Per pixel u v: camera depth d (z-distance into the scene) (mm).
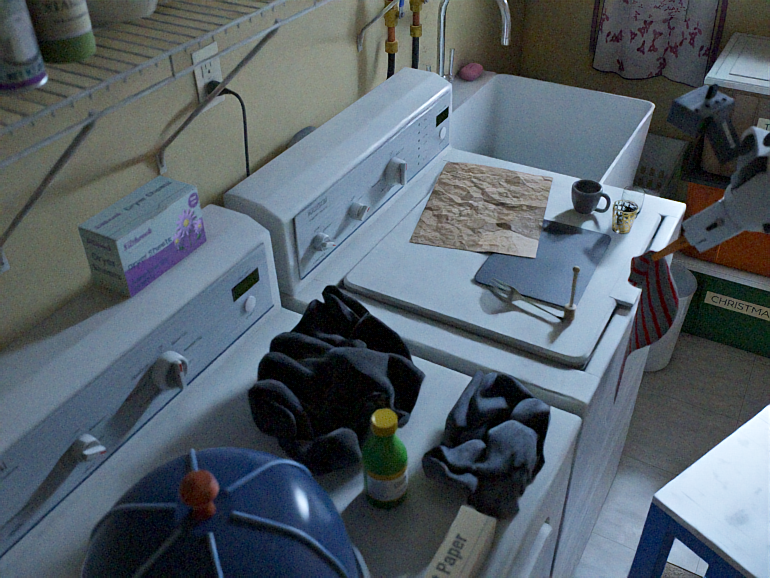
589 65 2784
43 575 974
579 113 2337
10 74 800
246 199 1346
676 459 2264
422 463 1053
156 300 1135
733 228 946
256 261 1278
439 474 1027
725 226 955
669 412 2413
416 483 1079
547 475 1086
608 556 2012
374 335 1219
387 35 1969
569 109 2346
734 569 1140
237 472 842
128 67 1257
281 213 1335
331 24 1733
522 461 1038
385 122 1604
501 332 1317
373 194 1580
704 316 2628
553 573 1486
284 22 1084
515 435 1080
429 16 2144
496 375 1171
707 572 1714
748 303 2511
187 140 1431
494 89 2409
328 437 1034
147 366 1111
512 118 2456
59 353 1032
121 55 1237
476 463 1064
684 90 2664
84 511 1050
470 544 942
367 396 1097
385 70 2014
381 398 1088
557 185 1734
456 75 2395
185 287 1168
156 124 1349
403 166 1593
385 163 1587
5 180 1118
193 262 1203
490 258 1483
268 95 1606
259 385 1066
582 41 2750
